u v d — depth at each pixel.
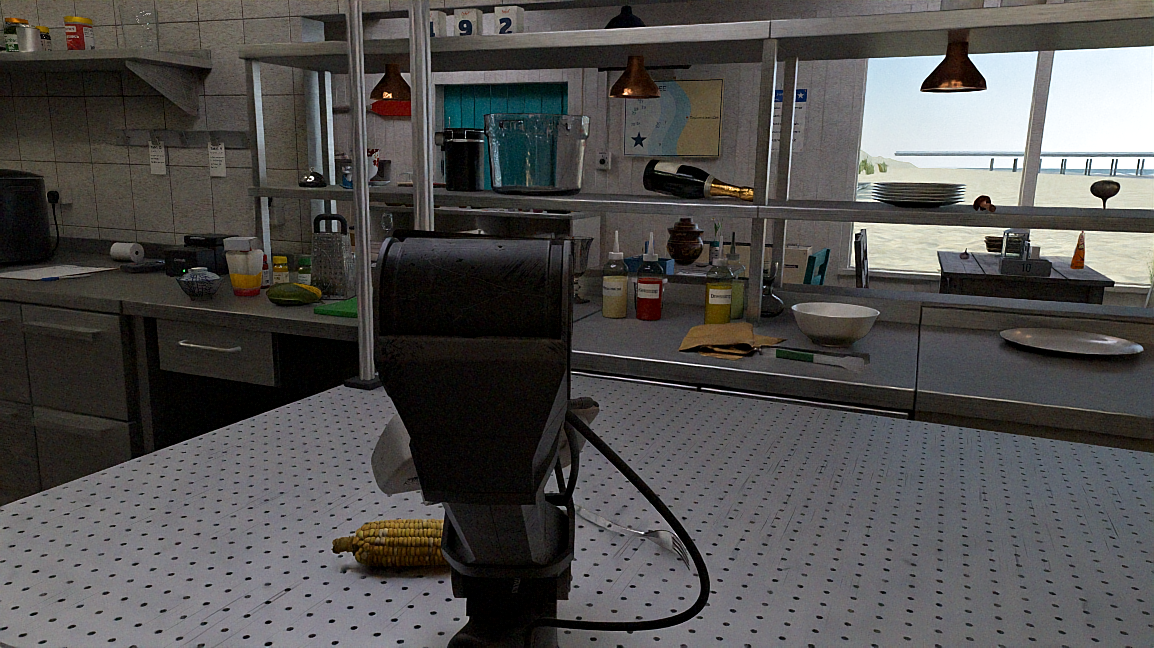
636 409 1.392
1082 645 0.733
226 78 2.890
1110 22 1.651
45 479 2.508
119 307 2.260
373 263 2.593
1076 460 1.192
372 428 1.271
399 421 0.680
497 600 0.573
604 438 1.243
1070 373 1.627
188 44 2.929
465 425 0.355
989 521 0.980
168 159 3.061
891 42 1.923
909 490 1.067
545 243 0.352
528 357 0.337
